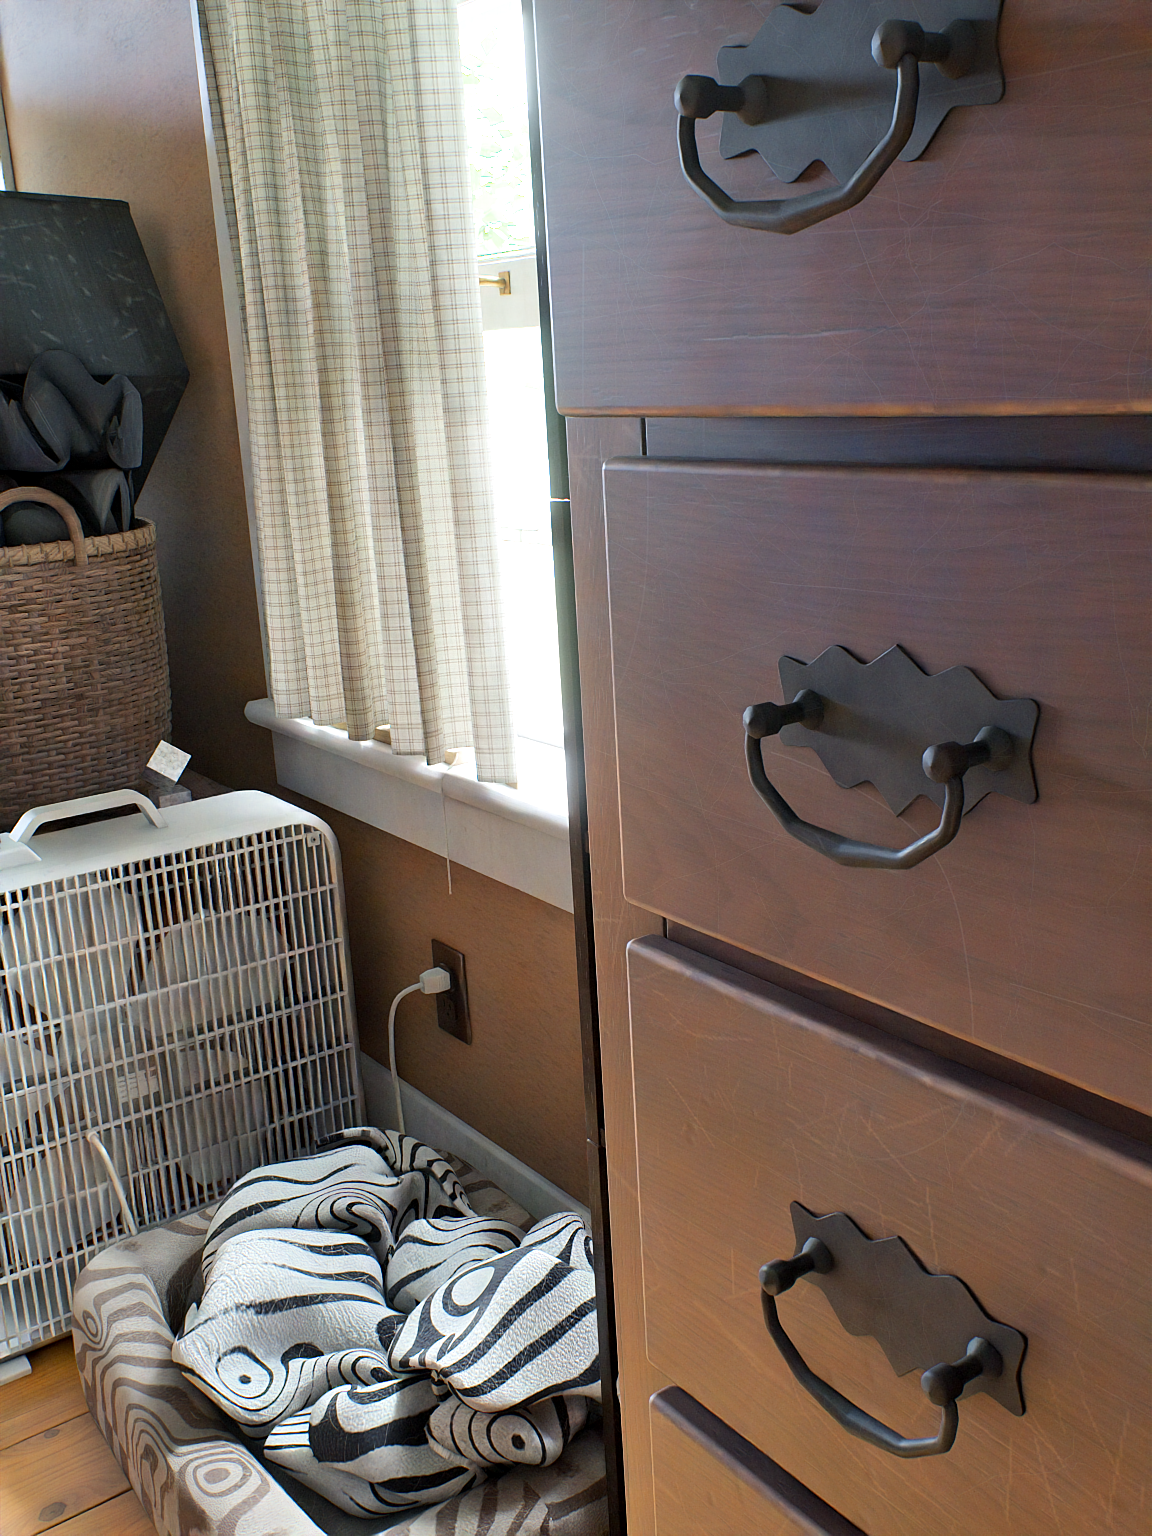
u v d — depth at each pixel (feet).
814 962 1.603
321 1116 6.036
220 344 6.478
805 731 1.539
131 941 5.428
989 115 1.159
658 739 1.747
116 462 6.256
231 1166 5.840
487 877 5.515
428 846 5.711
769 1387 1.819
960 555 1.339
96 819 6.347
